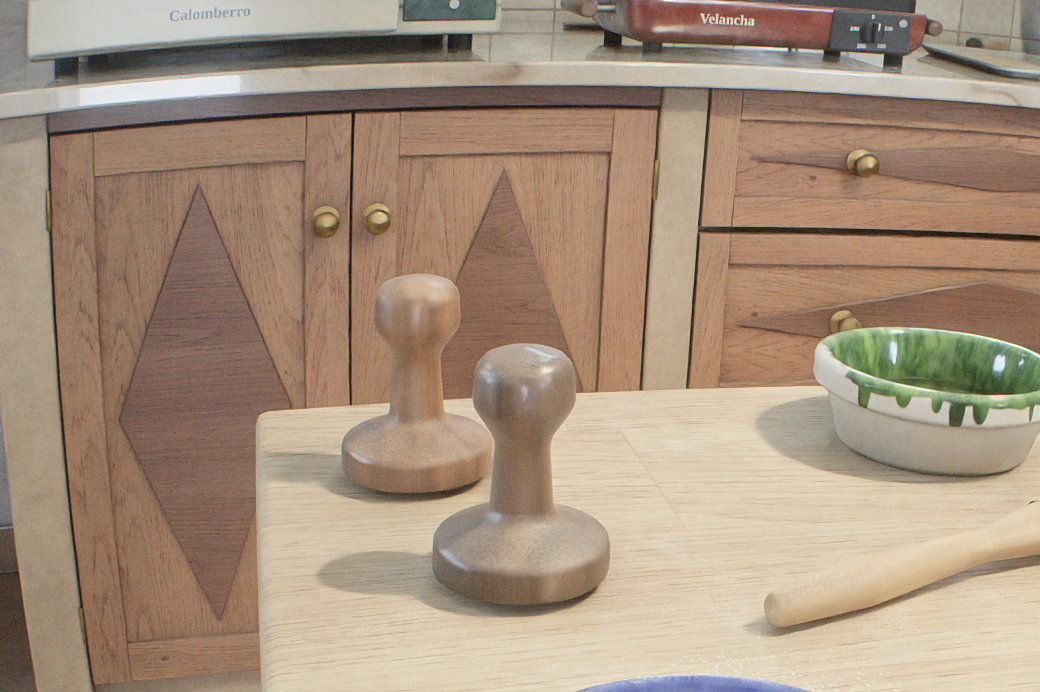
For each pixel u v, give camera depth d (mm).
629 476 592
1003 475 632
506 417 459
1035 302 2043
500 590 472
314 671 435
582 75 1638
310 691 424
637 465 603
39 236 1532
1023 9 2426
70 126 1486
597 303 1841
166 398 1692
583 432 632
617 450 616
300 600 474
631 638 472
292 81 1522
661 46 1773
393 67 1557
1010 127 1899
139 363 1658
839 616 499
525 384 455
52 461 1668
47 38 1465
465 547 477
